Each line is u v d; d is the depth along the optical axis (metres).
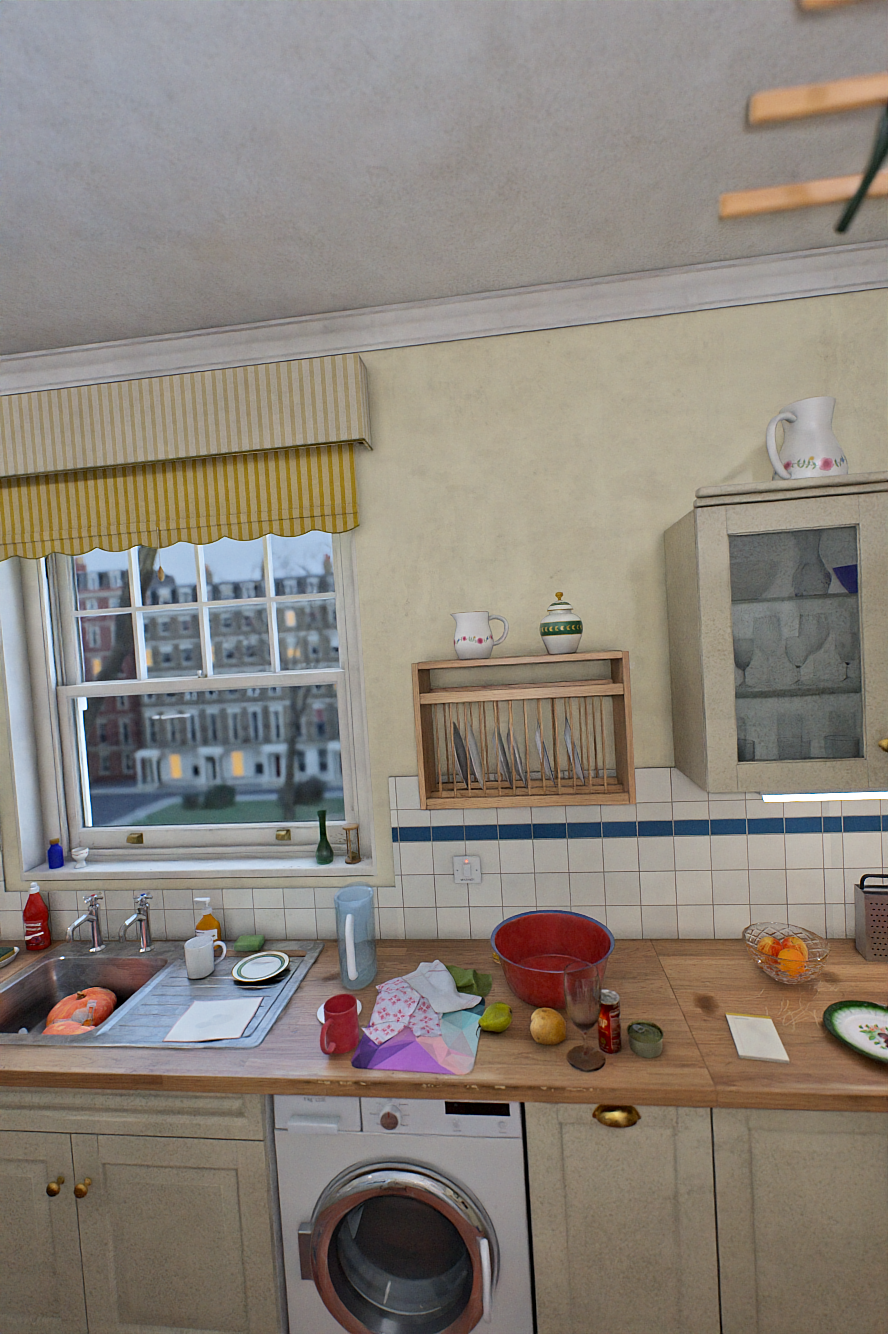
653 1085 1.221
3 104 1.059
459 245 1.504
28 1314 1.467
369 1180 1.329
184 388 1.809
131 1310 1.425
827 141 1.249
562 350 1.766
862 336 1.670
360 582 1.870
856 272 1.644
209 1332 1.409
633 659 1.784
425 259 1.550
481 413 1.802
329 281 1.617
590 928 1.695
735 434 1.721
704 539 1.438
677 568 1.629
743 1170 1.240
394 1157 1.371
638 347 1.741
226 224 1.383
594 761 1.811
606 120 1.166
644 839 1.797
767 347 1.700
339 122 1.135
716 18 0.985
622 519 1.768
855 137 1.244
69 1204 1.430
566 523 1.788
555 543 1.794
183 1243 1.401
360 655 1.881
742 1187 1.242
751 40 1.025
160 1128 1.393
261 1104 1.363
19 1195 1.446
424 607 1.850
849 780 1.425
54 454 1.868
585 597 1.791
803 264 1.632
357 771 2.003
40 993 1.860
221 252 1.476
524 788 1.711
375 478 1.849
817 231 1.533
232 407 1.794
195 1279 1.402
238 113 1.104
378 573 1.862
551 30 0.988
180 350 1.867
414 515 1.840
